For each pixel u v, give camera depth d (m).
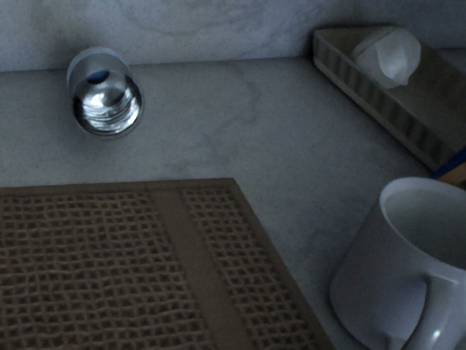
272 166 0.582
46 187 0.514
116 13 0.642
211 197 0.532
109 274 0.452
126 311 0.428
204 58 0.713
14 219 0.481
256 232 0.506
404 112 0.618
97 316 0.422
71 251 0.464
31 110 0.599
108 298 0.435
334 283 0.456
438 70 0.720
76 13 0.628
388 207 0.442
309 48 0.754
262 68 0.724
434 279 0.377
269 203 0.540
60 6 0.618
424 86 0.728
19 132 0.570
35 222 0.482
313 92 0.697
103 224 0.490
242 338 0.424
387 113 0.641
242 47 0.721
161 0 0.650
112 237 0.480
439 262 0.375
